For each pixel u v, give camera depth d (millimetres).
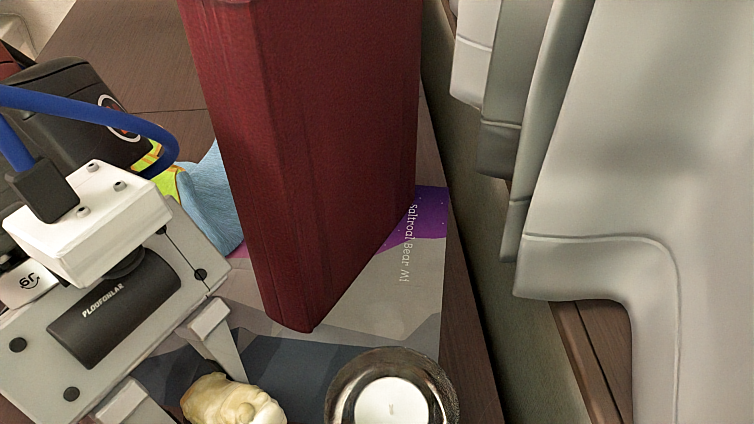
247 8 203
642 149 253
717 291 226
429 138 503
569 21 245
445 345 352
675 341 261
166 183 451
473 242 654
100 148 219
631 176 266
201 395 273
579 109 241
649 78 224
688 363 236
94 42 641
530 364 462
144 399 260
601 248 309
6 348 227
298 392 332
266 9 210
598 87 231
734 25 212
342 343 354
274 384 336
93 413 250
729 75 227
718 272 230
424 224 427
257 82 225
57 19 1387
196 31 220
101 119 173
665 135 249
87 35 654
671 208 283
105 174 182
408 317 367
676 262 286
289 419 320
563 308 352
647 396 277
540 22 319
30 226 168
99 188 176
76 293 245
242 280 392
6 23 1329
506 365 540
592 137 248
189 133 516
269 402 243
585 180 266
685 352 243
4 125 148
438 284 386
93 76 233
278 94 236
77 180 182
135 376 342
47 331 235
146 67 600
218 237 405
